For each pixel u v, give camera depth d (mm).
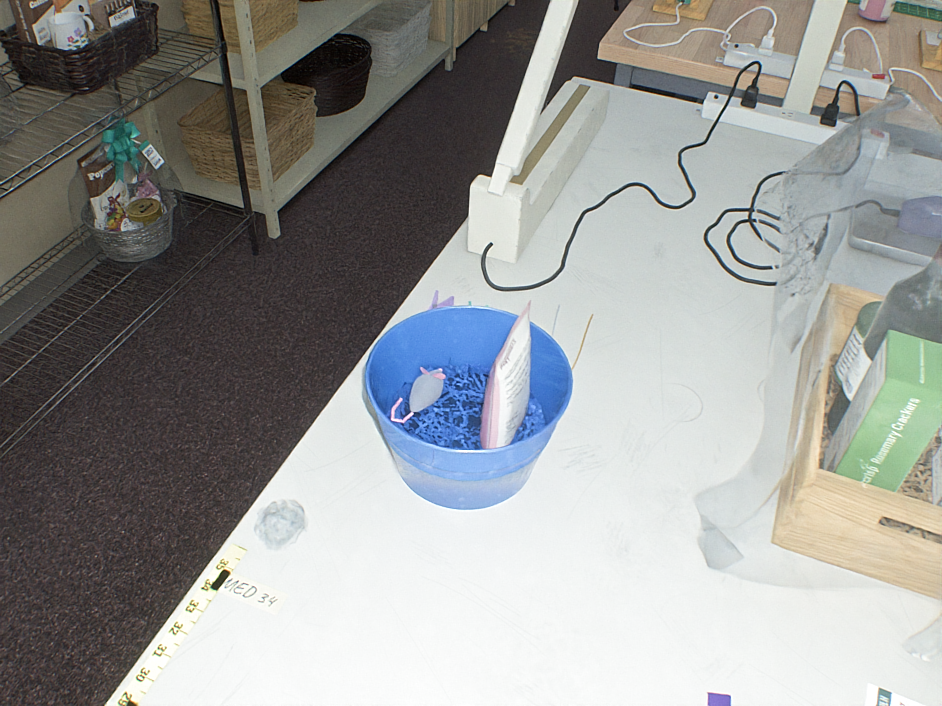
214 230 2467
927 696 723
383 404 872
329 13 2736
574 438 939
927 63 1783
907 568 786
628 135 1477
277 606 767
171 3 2544
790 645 758
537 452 820
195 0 2383
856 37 1902
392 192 2949
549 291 1134
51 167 2291
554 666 736
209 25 2426
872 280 1187
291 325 2400
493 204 1115
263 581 787
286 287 2528
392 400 899
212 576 787
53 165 2296
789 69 1684
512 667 734
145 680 707
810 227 1283
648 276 1169
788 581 810
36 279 2359
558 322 1087
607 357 1041
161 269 2569
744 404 990
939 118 1611
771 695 722
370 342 2360
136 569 1785
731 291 1152
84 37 1865
